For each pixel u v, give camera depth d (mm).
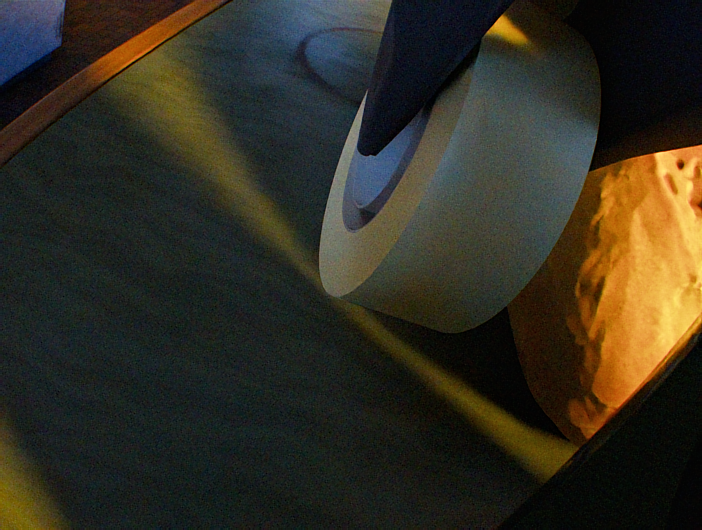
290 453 130
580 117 74
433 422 148
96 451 115
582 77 75
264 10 307
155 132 201
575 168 74
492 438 149
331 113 243
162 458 120
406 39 64
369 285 82
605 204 126
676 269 119
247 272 166
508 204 73
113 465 114
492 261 77
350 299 89
